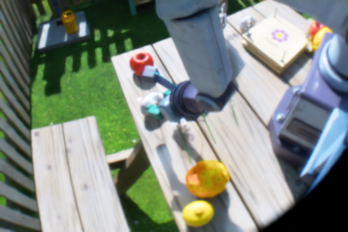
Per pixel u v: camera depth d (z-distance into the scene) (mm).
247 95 548
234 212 291
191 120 397
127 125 1296
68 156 754
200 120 526
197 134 494
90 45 2003
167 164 443
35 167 712
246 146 425
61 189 628
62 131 868
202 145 465
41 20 2473
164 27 2025
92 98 1519
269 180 325
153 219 758
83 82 1658
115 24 2194
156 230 696
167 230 687
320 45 359
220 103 293
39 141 821
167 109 393
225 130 481
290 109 340
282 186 297
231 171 383
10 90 1310
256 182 335
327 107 249
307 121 294
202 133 512
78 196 601
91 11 2457
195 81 301
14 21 1774
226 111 527
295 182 288
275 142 380
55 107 1489
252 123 472
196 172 339
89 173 683
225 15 724
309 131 290
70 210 551
